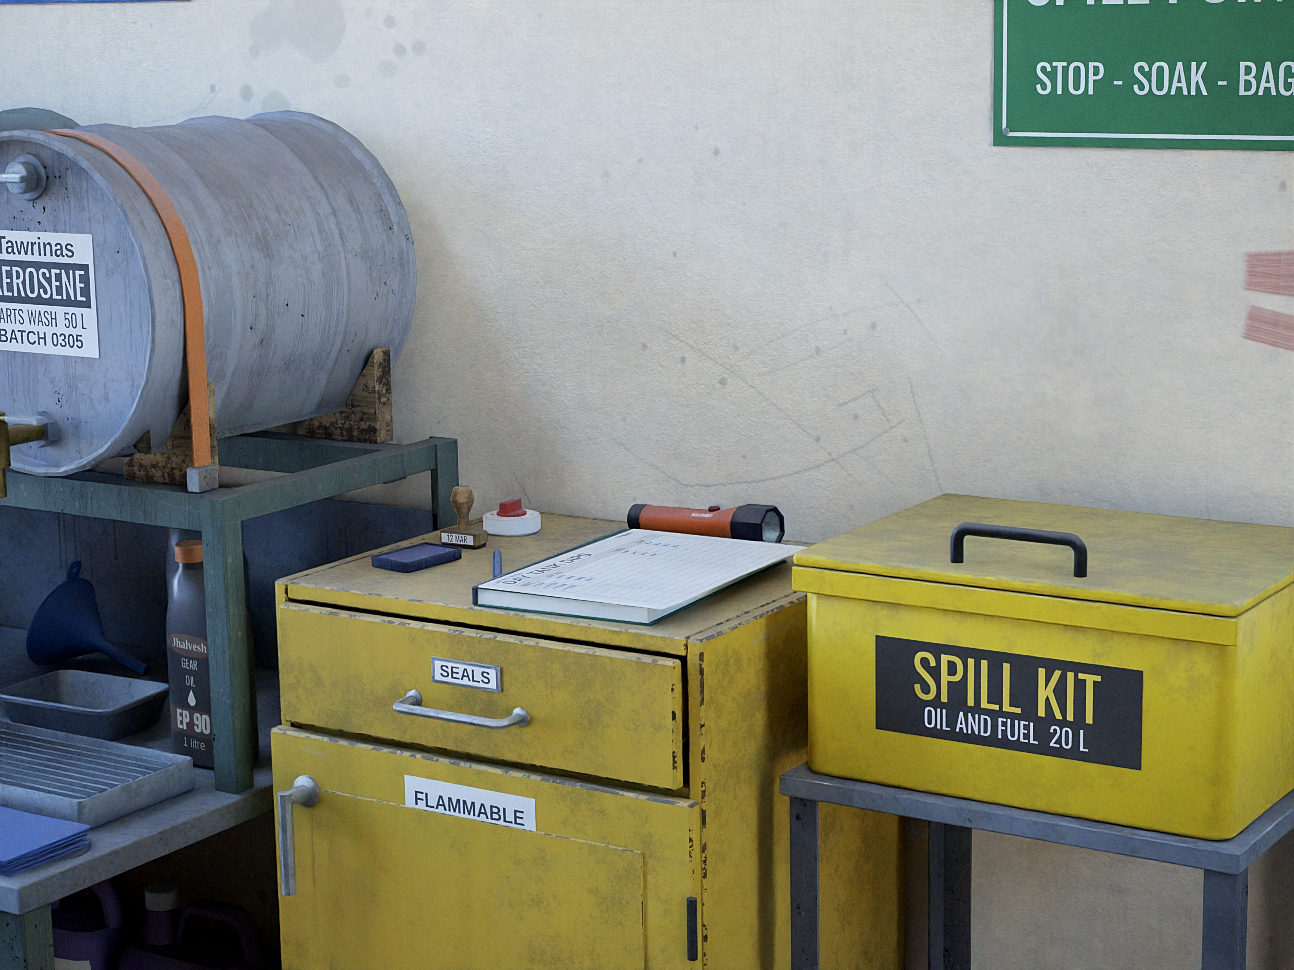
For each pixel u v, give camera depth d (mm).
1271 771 2250
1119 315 2519
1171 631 2156
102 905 3096
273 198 2775
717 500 2815
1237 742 2166
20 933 2439
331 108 3018
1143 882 2611
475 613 2474
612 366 2861
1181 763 2179
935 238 2615
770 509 2683
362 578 2609
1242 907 2183
